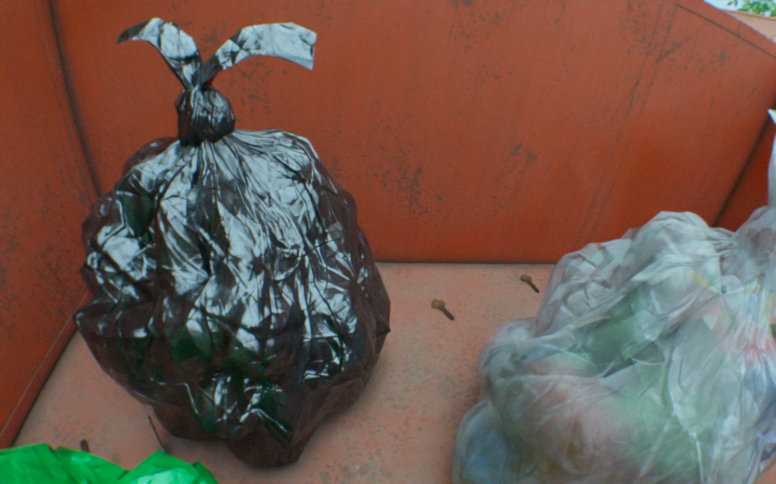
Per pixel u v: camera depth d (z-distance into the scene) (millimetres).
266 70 452
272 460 346
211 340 231
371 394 476
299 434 329
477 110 545
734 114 604
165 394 274
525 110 555
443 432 447
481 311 636
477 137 574
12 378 302
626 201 704
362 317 340
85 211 463
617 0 454
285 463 358
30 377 334
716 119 607
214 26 397
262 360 236
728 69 540
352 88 493
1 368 287
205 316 229
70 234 429
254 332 226
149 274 249
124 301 241
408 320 594
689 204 739
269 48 224
